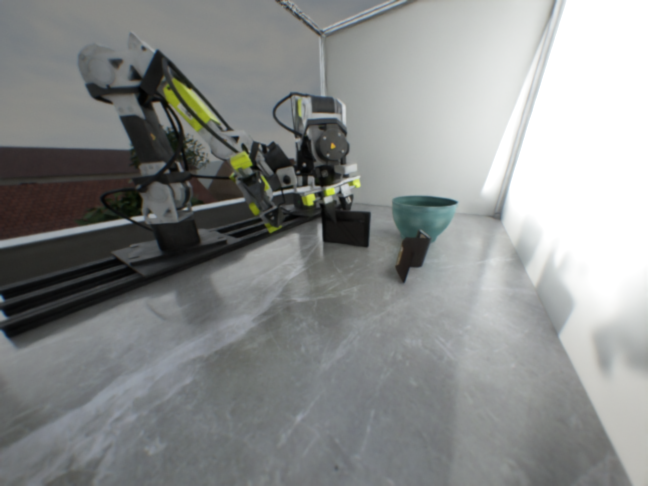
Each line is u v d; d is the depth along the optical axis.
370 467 0.148
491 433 0.165
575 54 0.396
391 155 0.901
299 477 0.145
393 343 0.248
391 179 0.935
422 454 0.154
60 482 0.145
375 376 0.211
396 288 0.355
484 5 0.619
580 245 0.250
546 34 0.572
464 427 0.169
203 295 0.348
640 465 0.135
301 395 0.195
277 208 0.405
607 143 0.242
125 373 0.220
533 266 0.370
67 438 0.168
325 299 0.331
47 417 0.183
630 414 0.149
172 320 0.293
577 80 0.361
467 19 0.647
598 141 0.260
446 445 0.159
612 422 0.161
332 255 0.485
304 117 0.434
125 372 0.221
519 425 0.170
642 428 0.139
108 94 0.351
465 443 0.160
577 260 0.249
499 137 0.698
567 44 0.452
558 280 0.280
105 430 0.173
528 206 0.469
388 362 0.225
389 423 0.173
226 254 0.503
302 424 0.174
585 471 0.144
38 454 0.159
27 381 0.214
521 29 0.597
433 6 0.678
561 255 0.287
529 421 0.172
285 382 0.207
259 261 0.464
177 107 0.371
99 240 2.490
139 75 0.362
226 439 0.165
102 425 0.176
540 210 0.395
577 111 0.335
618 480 0.140
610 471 0.144
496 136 0.701
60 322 0.295
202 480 0.144
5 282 2.000
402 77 0.787
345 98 0.925
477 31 0.644
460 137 0.753
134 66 0.337
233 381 0.209
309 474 0.146
